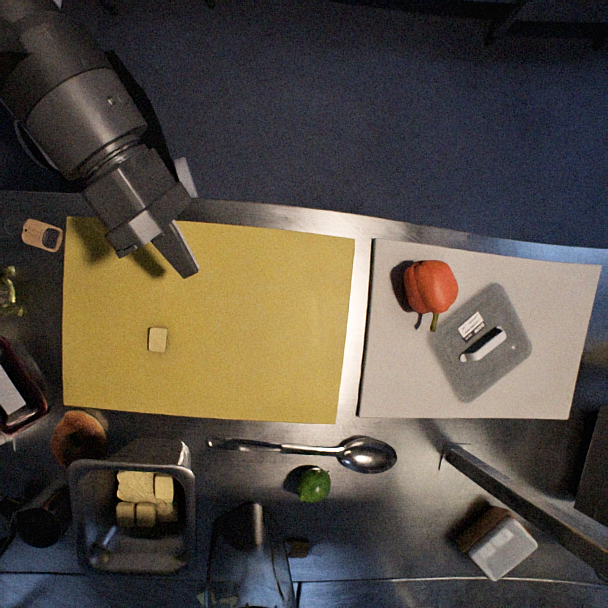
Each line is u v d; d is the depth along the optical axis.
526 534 0.513
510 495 0.396
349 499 0.533
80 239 0.425
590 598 0.600
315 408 0.481
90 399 0.458
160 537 0.420
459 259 0.474
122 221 0.246
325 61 1.238
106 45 1.179
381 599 0.571
